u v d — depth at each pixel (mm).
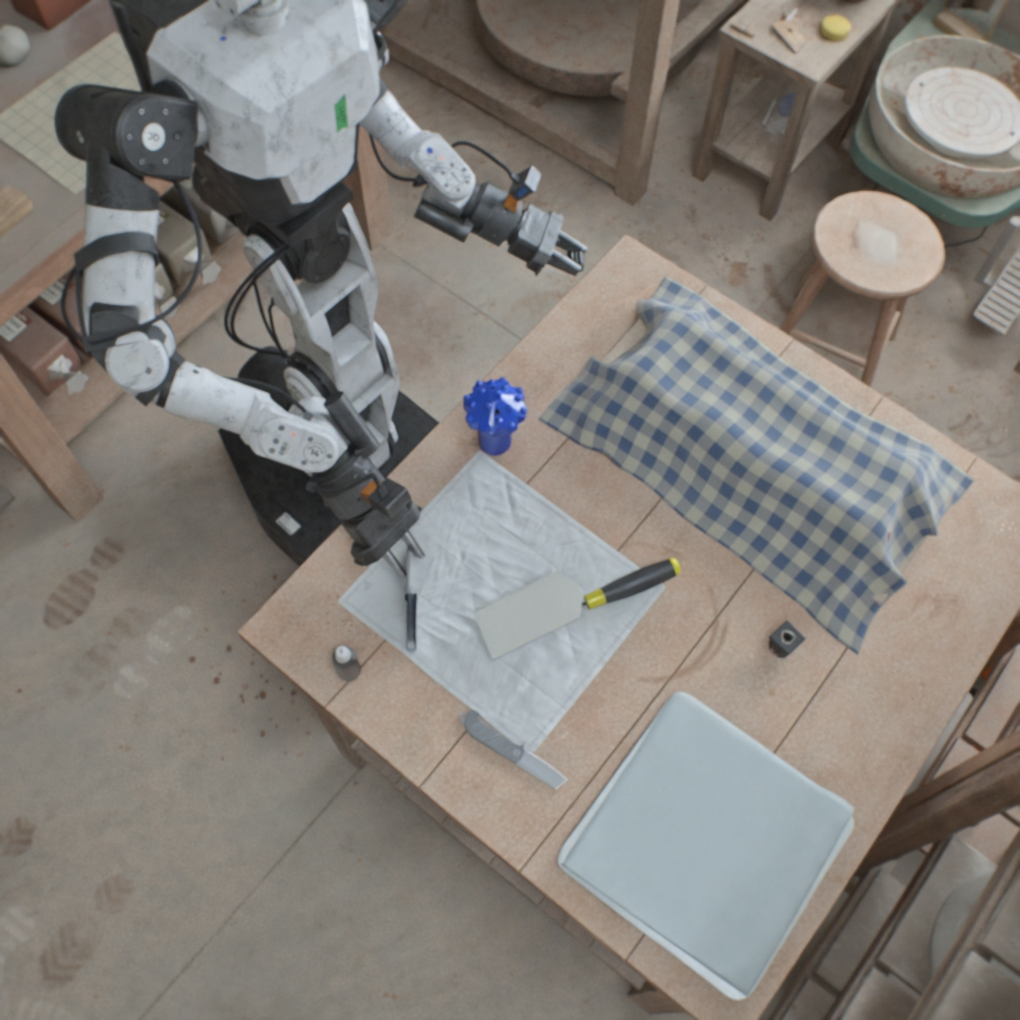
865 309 2832
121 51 2131
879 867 1834
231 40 1268
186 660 2393
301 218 1556
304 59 1285
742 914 1387
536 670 1554
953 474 1699
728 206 2989
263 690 2363
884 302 2382
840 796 1474
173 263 2571
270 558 2505
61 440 2315
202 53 1258
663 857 1419
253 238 1625
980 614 1595
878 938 1481
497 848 1444
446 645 1570
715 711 1529
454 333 2789
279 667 1557
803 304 2499
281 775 2280
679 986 1365
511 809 1467
